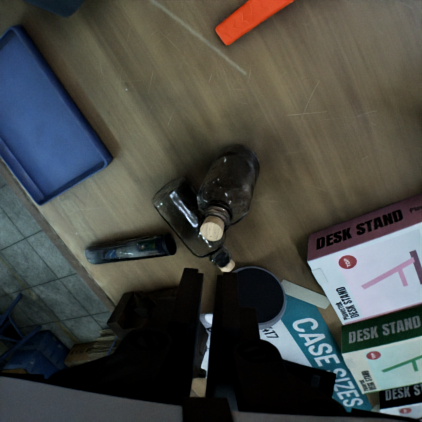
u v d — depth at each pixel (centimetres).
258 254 37.8
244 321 11.3
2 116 36.3
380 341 35.7
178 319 9.6
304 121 29.3
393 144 28.2
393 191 30.4
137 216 39.2
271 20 25.7
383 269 30.1
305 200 33.2
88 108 33.6
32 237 190.1
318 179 31.7
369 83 26.3
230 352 9.6
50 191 40.2
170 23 27.7
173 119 32.2
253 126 30.7
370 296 32.1
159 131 33.2
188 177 35.0
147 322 41.7
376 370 37.5
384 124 27.6
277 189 33.3
